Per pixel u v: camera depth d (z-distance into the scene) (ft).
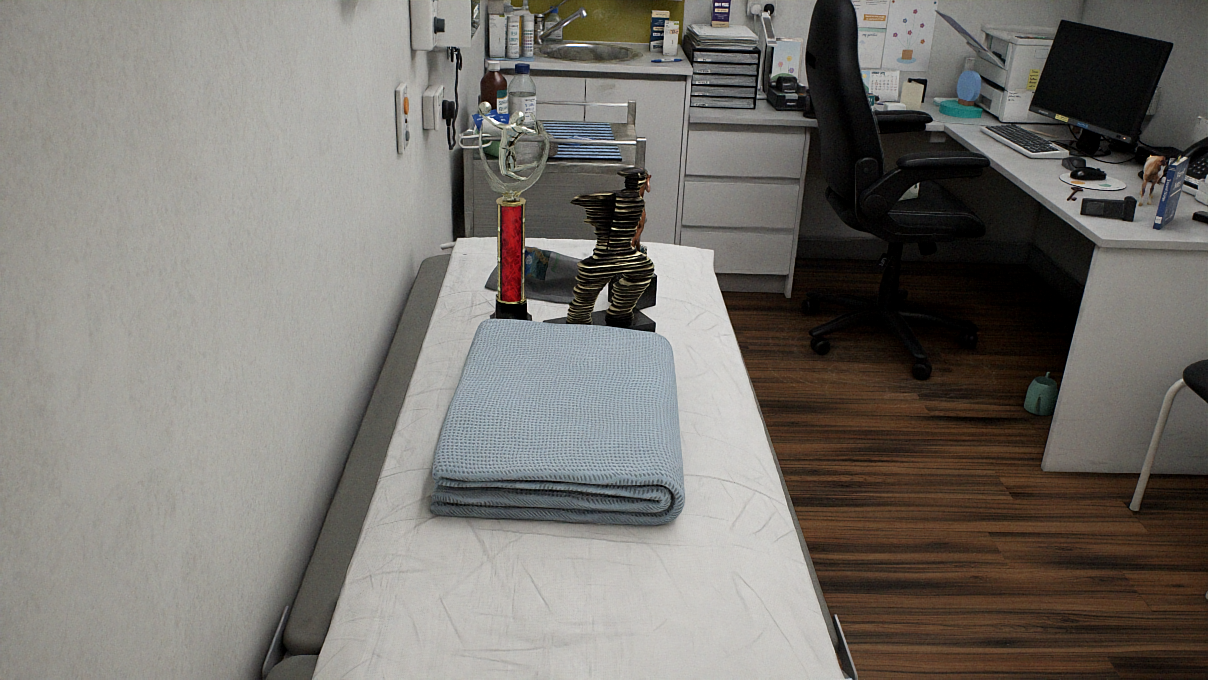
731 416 5.028
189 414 2.875
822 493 9.713
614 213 5.366
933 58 14.444
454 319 5.804
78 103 2.175
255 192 3.435
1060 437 10.080
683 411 4.926
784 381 11.791
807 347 12.652
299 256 4.030
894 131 12.841
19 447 1.973
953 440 10.726
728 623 3.607
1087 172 10.882
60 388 2.129
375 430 4.871
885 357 12.486
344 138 4.792
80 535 2.235
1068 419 10.000
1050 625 8.133
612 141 9.207
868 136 11.077
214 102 3.013
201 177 2.922
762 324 13.229
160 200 2.630
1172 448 10.168
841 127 11.137
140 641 2.575
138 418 2.527
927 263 15.554
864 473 10.066
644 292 5.979
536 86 12.821
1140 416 10.009
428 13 6.630
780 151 13.245
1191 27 11.748
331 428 4.676
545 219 9.463
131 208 2.455
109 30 2.313
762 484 4.538
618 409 4.410
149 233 2.565
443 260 6.824
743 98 13.637
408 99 6.693
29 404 2.006
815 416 11.070
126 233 2.430
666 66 12.752
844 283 14.659
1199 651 7.930
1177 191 9.585
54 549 2.121
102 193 2.299
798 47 14.107
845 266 15.288
